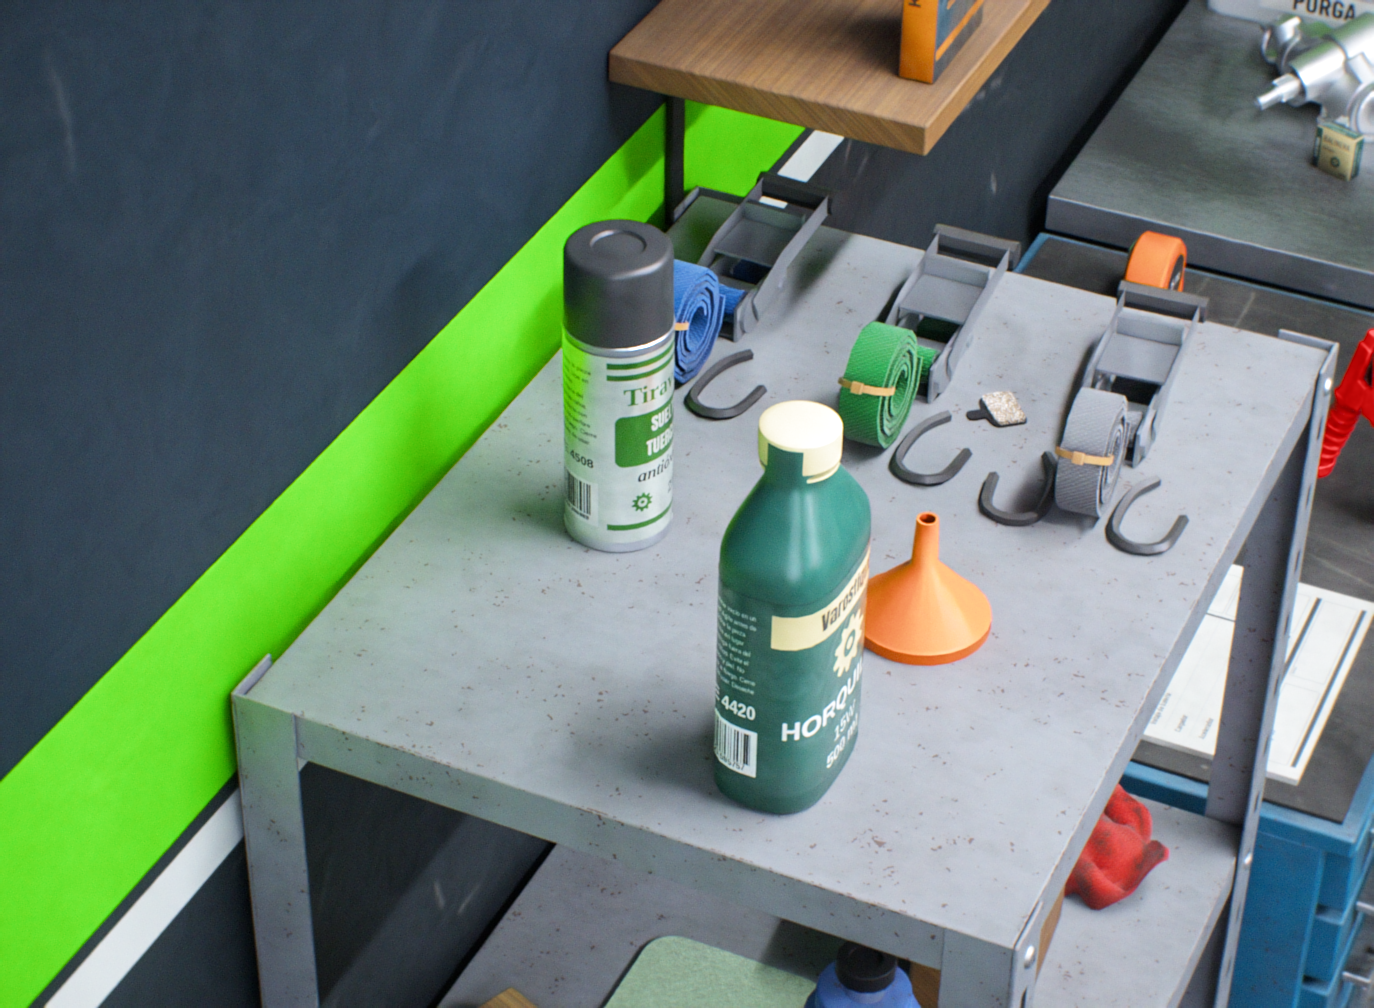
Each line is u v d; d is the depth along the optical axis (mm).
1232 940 2050
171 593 1435
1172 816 2019
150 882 1492
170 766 1479
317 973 1708
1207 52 2903
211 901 1560
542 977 1889
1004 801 1458
